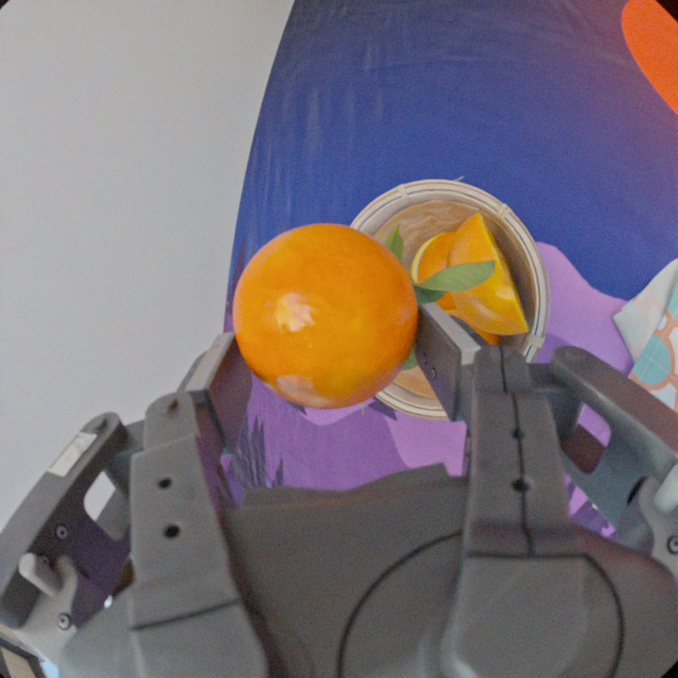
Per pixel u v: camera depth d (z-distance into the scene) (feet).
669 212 0.501
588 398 0.164
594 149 0.621
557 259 0.781
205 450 0.176
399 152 1.052
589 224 0.694
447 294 0.773
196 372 0.263
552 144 0.708
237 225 1.707
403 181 1.065
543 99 0.677
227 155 1.492
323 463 1.502
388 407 1.233
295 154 1.372
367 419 1.304
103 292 1.255
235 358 0.320
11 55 0.378
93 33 0.625
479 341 0.270
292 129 1.365
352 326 0.248
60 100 0.712
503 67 0.722
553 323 0.817
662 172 0.482
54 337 1.107
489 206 0.579
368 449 1.319
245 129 1.497
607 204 0.642
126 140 1.055
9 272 0.843
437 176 0.981
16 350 0.954
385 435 1.257
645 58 0.346
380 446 1.278
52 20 0.417
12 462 0.983
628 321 0.623
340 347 0.250
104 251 1.194
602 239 0.676
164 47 0.927
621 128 0.534
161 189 1.300
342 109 1.171
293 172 1.394
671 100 0.353
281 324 0.248
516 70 0.698
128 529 0.180
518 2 0.564
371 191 1.154
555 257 0.784
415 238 0.889
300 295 0.243
